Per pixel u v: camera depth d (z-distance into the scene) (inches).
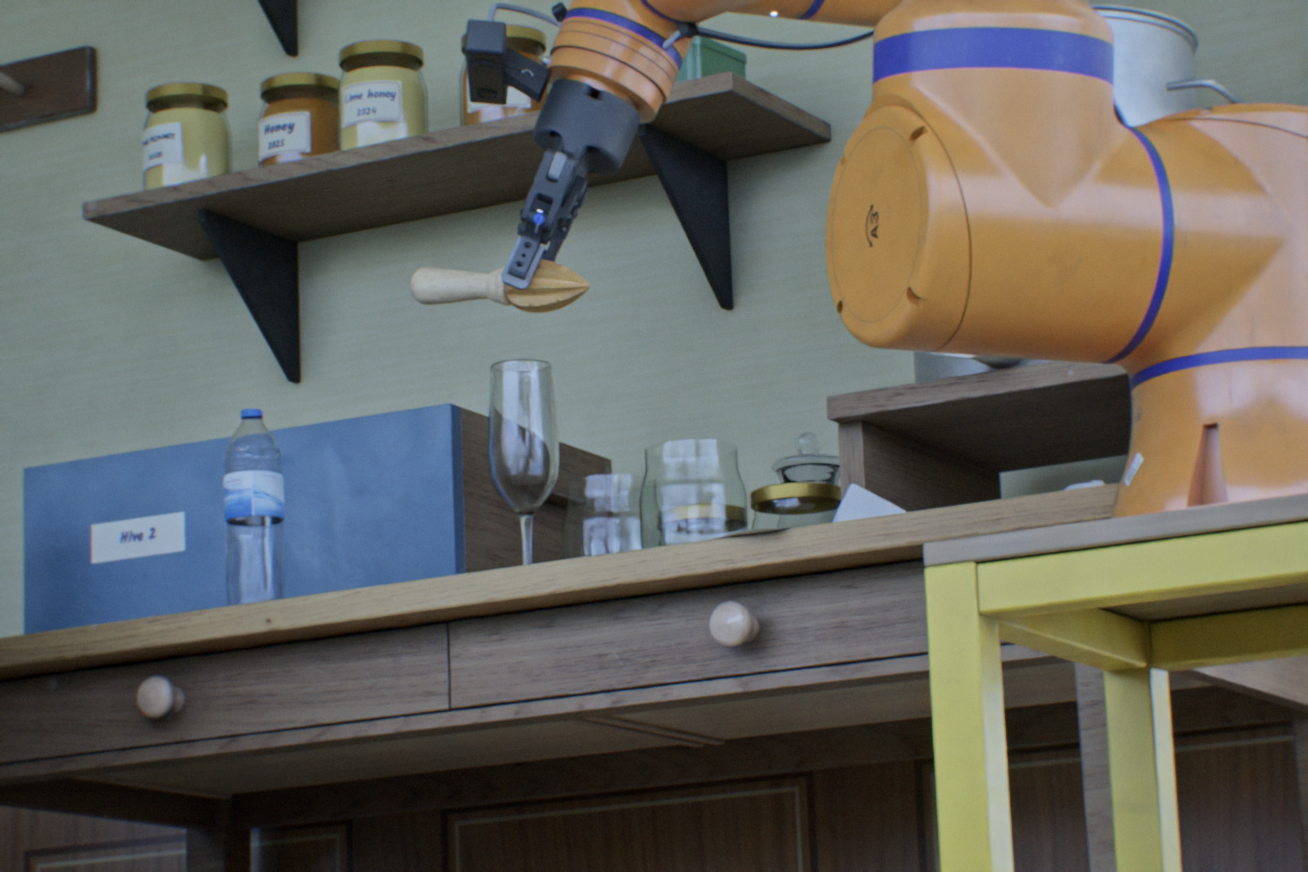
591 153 117.09
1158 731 105.61
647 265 143.35
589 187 145.18
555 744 133.24
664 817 139.07
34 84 158.53
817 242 139.99
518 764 138.90
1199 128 98.60
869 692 123.72
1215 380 97.22
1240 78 132.95
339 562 130.90
